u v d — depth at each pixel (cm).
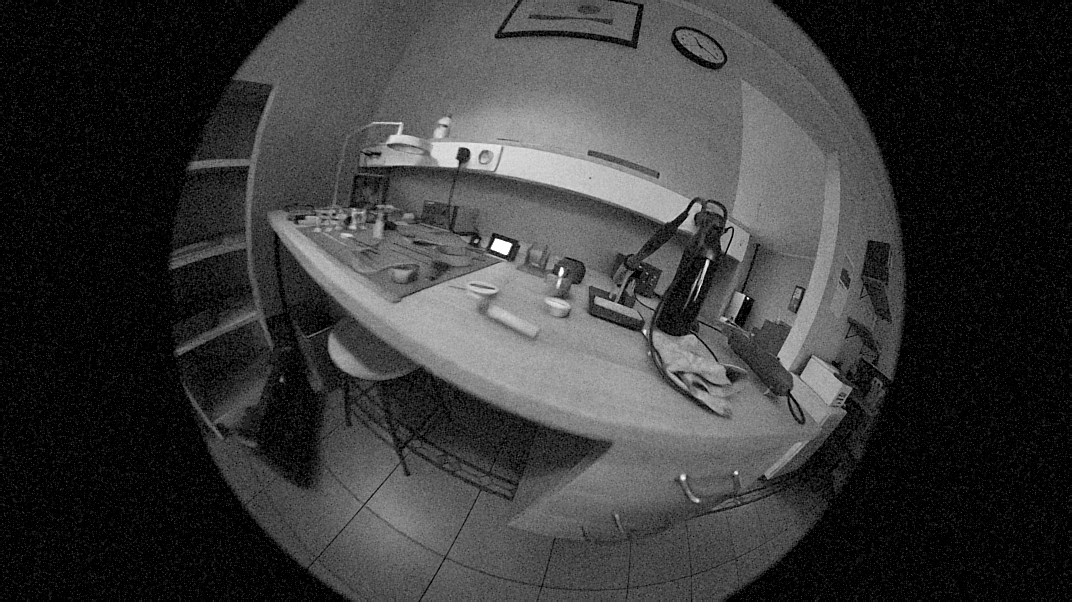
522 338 19.9
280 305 62.0
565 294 37.2
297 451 19.9
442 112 73.3
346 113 62.3
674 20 30.0
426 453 54.0
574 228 74.5
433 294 22.8
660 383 17.5
